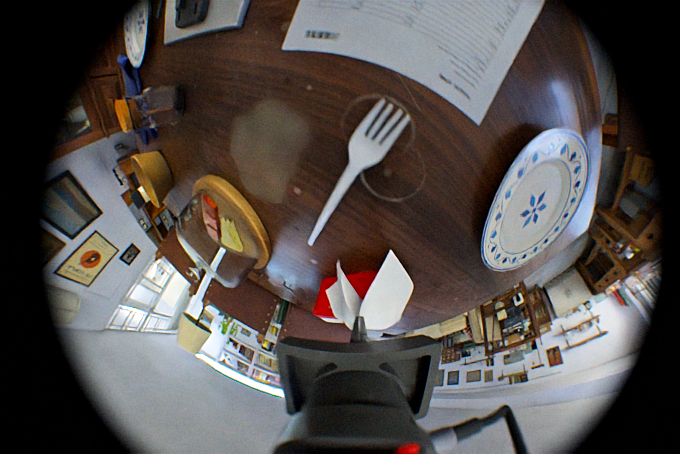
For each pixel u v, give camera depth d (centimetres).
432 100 9.1
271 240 27.1
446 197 15.8
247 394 120.8
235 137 14.0
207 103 9.5
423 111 10.2
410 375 6.7
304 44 6.2
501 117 7.1
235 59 6.0
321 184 17.9
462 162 12.4
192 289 39.4
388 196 17.4
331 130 13.3
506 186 10.2
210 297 44.5
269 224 24.2
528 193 10.4
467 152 11.5
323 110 11.9
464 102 8.0
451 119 9.8
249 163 16.8
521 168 8.2
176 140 12.9
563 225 8.2
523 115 5.4
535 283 135.6
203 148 14.9
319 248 25.8
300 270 32.2
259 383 185.4
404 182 15.9
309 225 22.7
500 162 10.5
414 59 6.5
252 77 8.4
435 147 12.4
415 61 6.6
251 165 17.0
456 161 12.6
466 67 5.2
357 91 10.1
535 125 5.2
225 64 6.1
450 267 23.7
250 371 195.7
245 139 14.3
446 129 10.7
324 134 13.7
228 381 126.9
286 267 32.8
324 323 65.8
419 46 5.3
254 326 50.7
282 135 14.0
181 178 20.0
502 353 164.2
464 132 10.2
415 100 9.7
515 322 67.1
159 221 91.9
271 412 99.3
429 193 16.0
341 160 15.5
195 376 73.1
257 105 11.2
